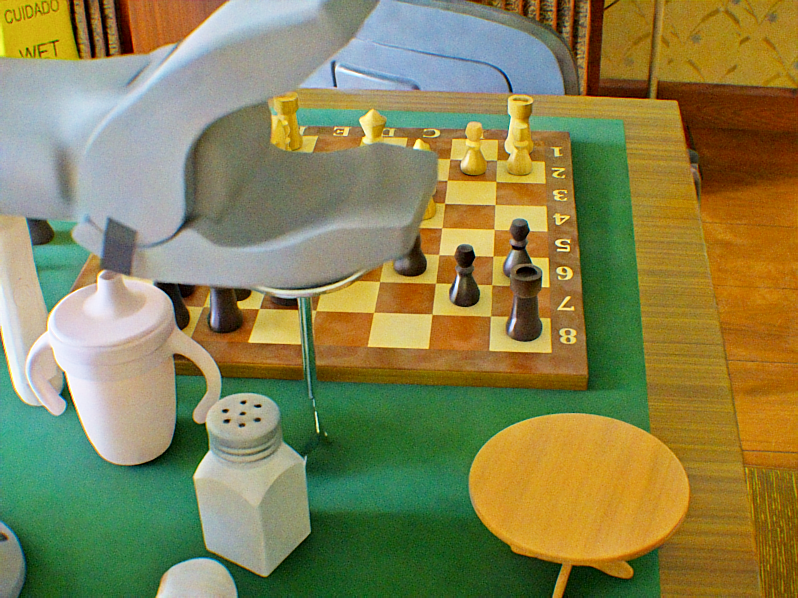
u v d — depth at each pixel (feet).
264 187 1.529
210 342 2.720
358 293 2.881
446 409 2.567
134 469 2.418
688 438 2.466
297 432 2.511
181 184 1.364
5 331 2.474
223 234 1.425
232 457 2.042
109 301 2.292
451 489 2.352
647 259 3.075
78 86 1.420
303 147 3.567
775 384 6.585
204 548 2.224
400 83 4.460
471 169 3.377
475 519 2.278
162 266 1.436
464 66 4.263
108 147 1.357
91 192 1.397
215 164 1.388
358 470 2.406
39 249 3.181
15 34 7.126
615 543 1.921
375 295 2.872
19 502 2.334
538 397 2.595
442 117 3.834
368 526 2.268
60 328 2.252
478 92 4.006
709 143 9.206
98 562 2.193
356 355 2.666
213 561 2.018
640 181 3.443
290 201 1.492
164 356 2.294
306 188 1.516
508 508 2.000
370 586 2.136
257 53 1.271
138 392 2.298
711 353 2.719
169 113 1.315
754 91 9.266
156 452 2.425
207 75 1.285
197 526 2.274
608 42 9.240
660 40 8.373
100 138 1.352
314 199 1.478
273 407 2.078
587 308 2.885
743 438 6.199
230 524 2.124
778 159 8.963
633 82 9.378
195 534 2.256
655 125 3.767
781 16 8.921
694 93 9.333
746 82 9.269
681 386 2.617
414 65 4.370
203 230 1.408
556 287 2.886
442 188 3.327
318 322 2.780
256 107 1.501
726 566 2.151
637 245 3.136
